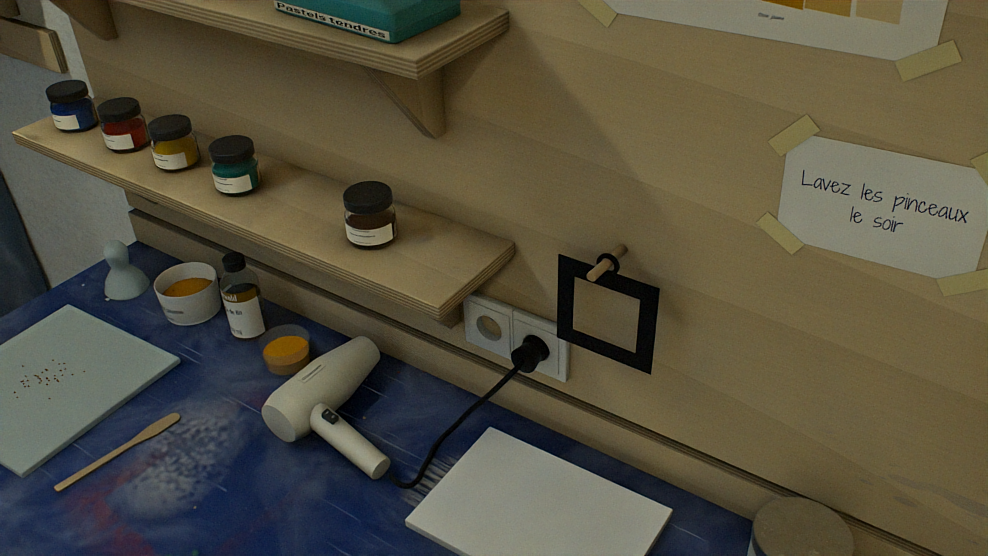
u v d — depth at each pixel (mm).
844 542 895
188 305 1364
